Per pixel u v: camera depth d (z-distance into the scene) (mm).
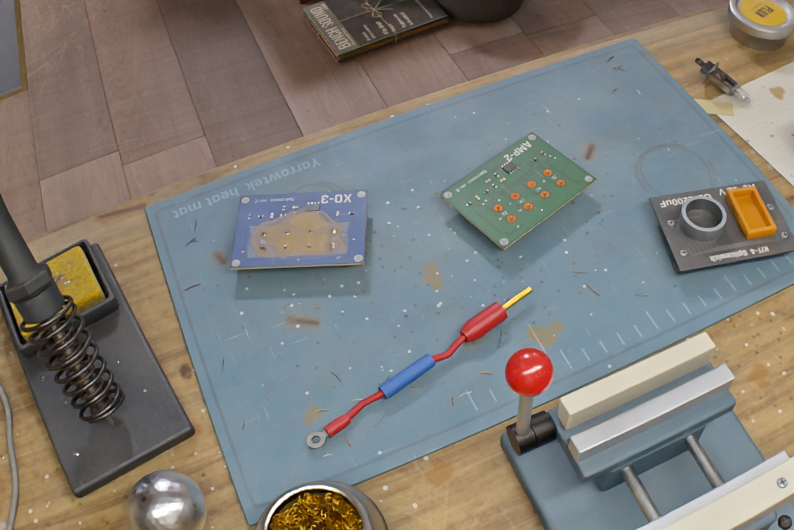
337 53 1866
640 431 390
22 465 466
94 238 568
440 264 527
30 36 2090
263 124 1785
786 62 623
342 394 478
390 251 536
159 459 464
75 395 456
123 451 455
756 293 494
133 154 1768
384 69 1860
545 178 546
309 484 396
